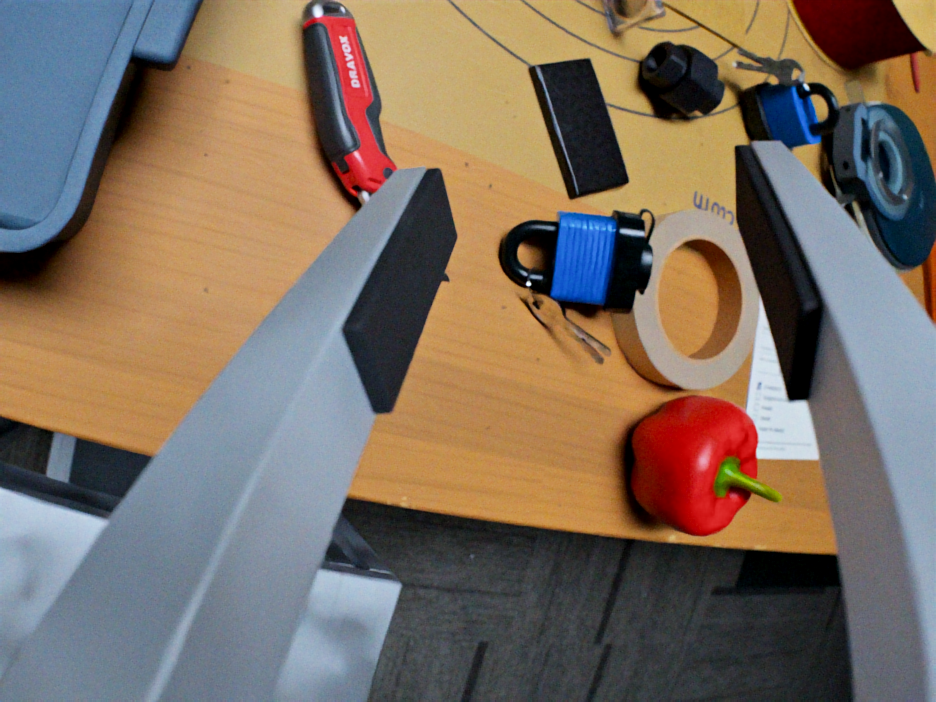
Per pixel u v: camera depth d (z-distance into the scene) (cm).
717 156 42.9
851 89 46.6
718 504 36.9
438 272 7.6
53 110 27.0
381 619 35.5
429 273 7.3
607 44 39.0
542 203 37.8
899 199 45.3
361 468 34.9
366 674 35.4
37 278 27.9
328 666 34.5
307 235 33.0
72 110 27.4
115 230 29.3
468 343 36.7
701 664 165.0
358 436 5.8
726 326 42.3
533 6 36.8
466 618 135.1
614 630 150.9
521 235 35.6
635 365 40.6
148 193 29.8
